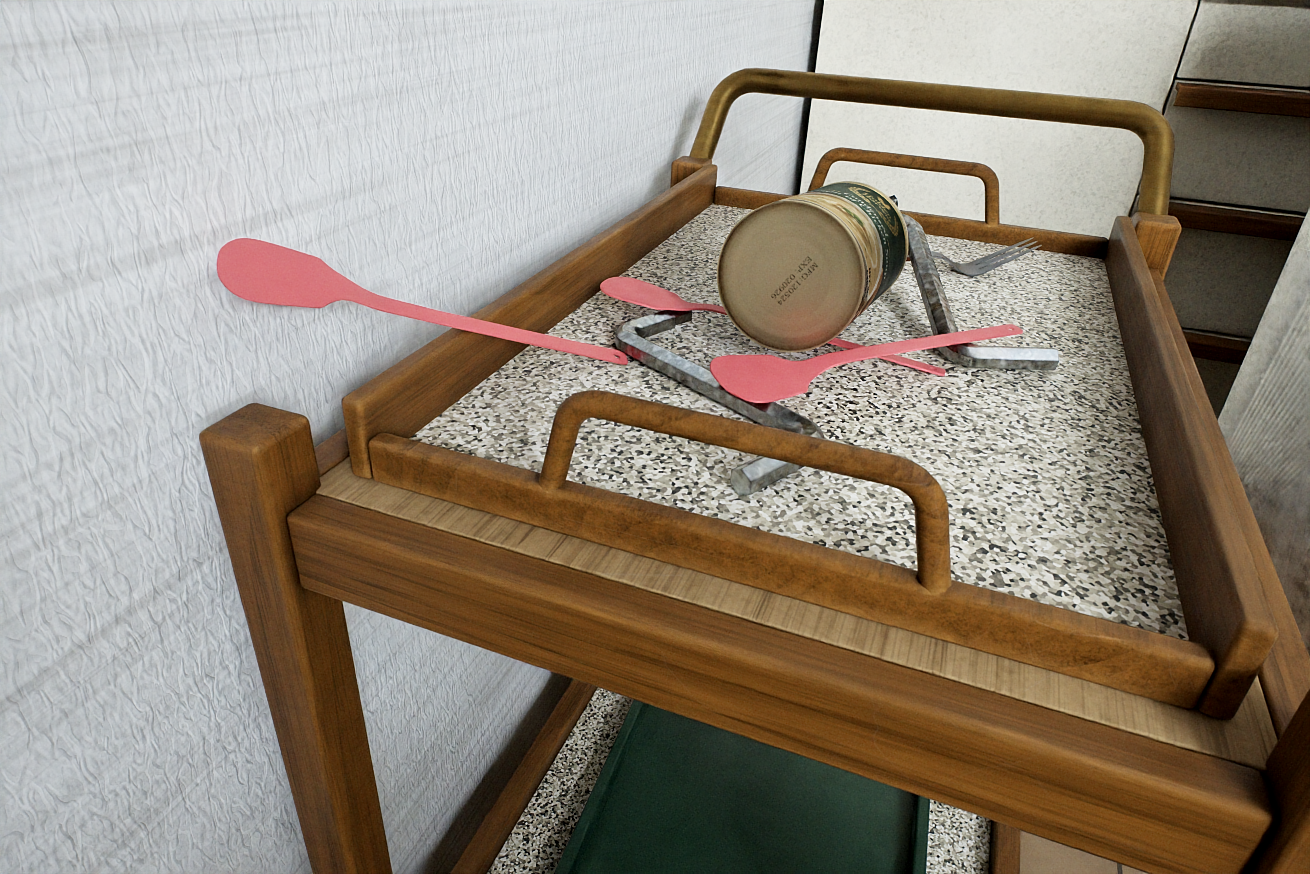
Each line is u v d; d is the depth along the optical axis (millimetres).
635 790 734
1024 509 364
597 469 379
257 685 461
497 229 591
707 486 371
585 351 459
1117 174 1256
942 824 724
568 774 753
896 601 300
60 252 309
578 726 800
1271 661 299
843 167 1396
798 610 314
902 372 477
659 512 327
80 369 326
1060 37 1206
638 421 307
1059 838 277
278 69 384
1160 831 261
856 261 426
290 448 348
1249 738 270
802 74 776
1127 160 1243
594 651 319
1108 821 266
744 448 296
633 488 367
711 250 653
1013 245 629
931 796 289
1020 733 268
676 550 328
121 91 317
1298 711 249
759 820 713
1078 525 355
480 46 525
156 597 384
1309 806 233
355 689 431
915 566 328
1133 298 524
